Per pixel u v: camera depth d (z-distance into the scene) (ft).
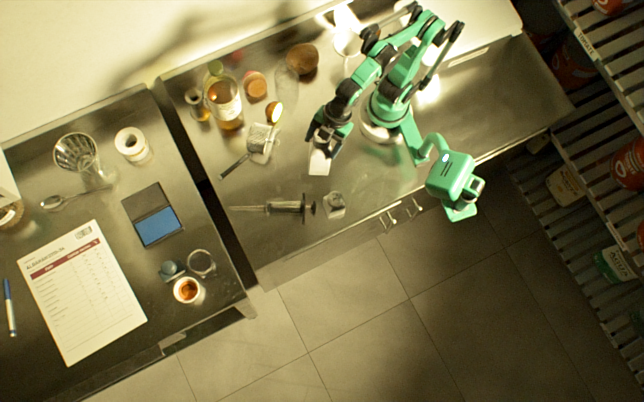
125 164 5.301
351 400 7.611
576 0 5.514
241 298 5.038
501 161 7.015
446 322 7.928
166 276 4.960
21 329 4.889
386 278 8.046
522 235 8.295
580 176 6.485
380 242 8.173
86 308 4.954
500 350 7.864
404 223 8.260
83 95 4.935
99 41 4.418
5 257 5.037
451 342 7.862
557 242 7.679
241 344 7.729
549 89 5.696
